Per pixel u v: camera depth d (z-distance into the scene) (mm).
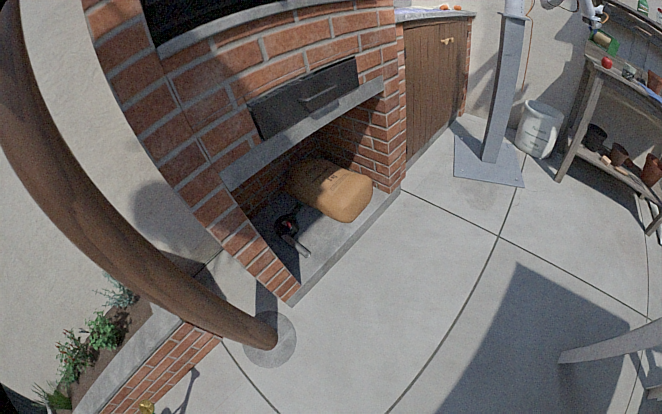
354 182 1014
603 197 1013
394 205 1212
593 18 487
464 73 1478
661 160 654
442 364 667
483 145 1316
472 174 1282
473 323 752
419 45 894
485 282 858
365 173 1180
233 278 1005
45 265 289
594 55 748
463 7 1211
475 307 795
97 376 341
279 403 607
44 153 99
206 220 455
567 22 786
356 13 514
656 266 570
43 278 269
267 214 1164
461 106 1700
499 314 751
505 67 893
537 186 1169
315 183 1047
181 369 622
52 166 117
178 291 375
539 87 1239
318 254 970
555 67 1058
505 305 770
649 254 642
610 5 463
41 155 94
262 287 964
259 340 664
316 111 584
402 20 690
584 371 458
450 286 876
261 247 627
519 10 661
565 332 610
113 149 530
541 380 515
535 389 499
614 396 291
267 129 488
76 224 167
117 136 528
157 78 258
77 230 169
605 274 704
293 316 863
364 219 1072
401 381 648
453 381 614
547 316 685
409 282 917
